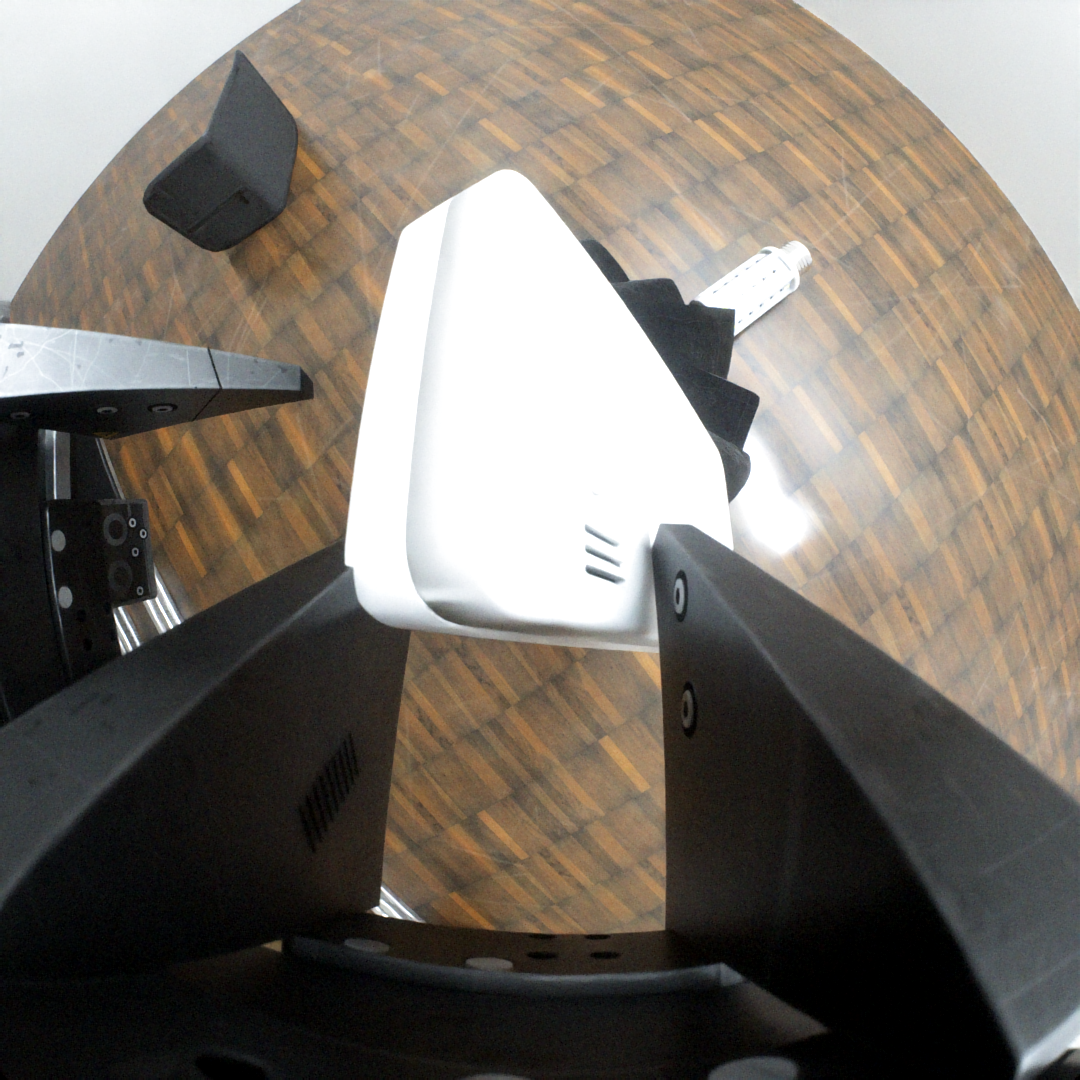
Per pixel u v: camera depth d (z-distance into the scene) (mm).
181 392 88
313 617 54
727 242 310
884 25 225
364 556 65
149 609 336
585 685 329
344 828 57
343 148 331
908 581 307
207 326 346
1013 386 290
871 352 303
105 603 107
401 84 325
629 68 308
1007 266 283
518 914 339
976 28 133
